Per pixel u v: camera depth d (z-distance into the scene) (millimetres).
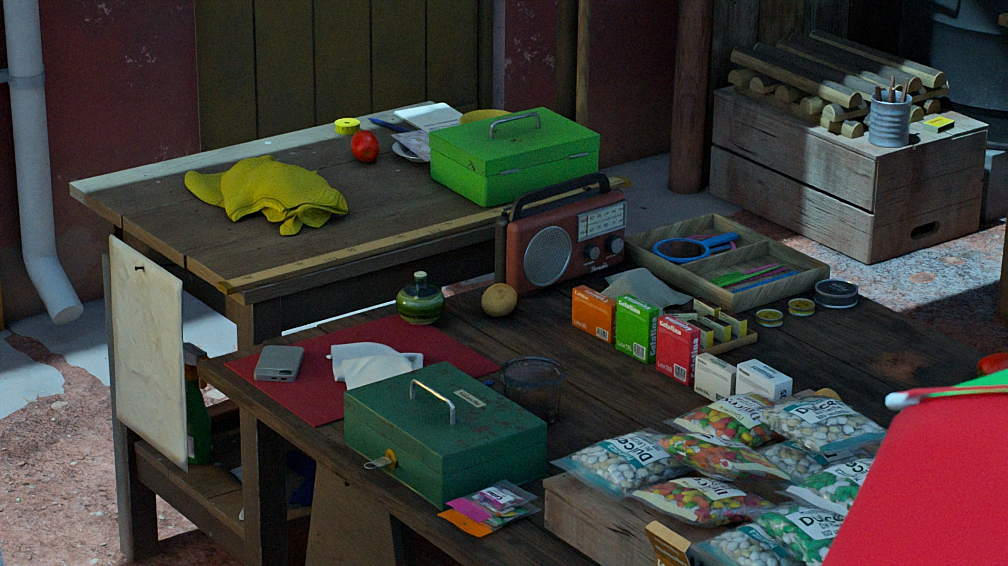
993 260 5922
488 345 3765
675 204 6231
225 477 4275
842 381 3663
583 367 3696
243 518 4130
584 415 3543
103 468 4846
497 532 3216
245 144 4421
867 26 6539
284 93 5833
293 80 5836
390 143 4437
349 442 3434
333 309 3983
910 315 5608
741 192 6203
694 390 3623
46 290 5362
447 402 3316
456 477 3259
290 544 4572
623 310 3720
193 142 5634
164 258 4116
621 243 4018
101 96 5440
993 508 916
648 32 6400
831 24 6453
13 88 5231
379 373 3592
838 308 3914
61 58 5346
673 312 3793
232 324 5499
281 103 5838
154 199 4160
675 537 2814
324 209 4041
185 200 4161
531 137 4213
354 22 5888
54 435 4984
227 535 4173
